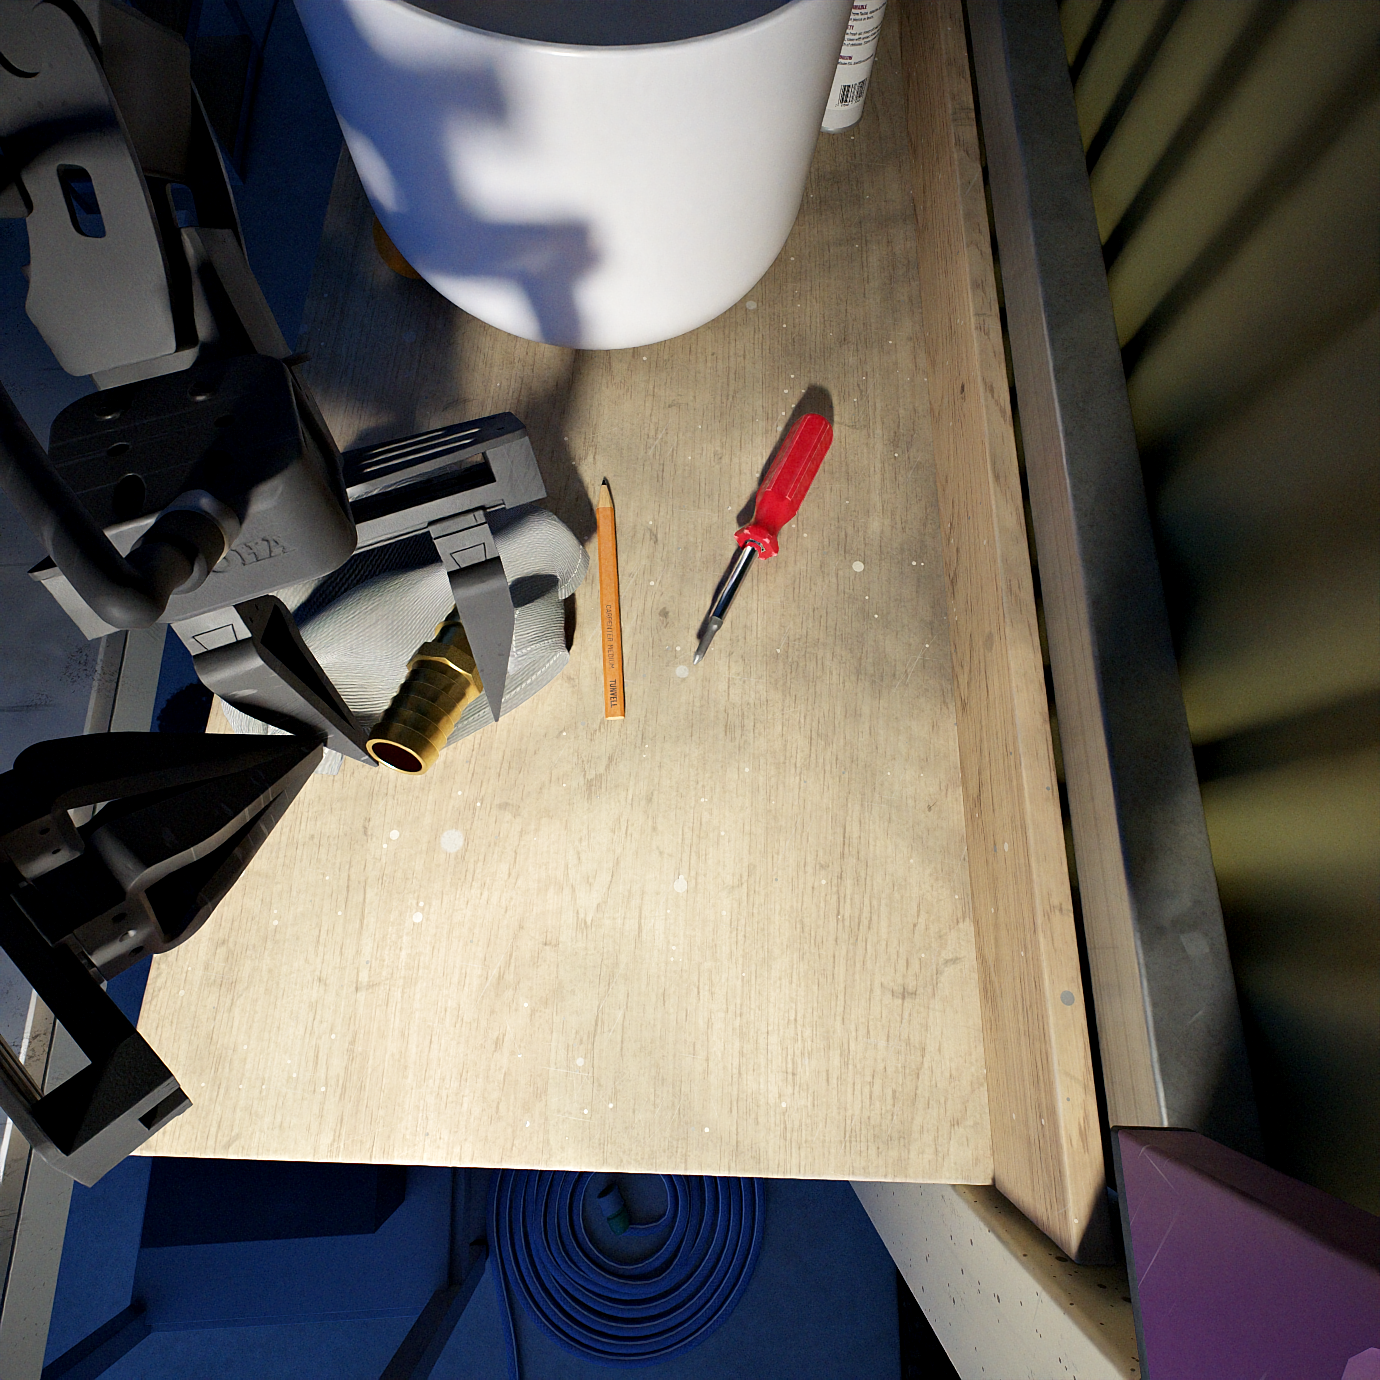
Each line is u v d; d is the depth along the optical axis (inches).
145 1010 15.29
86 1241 43.44
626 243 14.73
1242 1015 11.24
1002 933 14.24
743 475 19.11
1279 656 10.96
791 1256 43.14
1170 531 13.39
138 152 6.75
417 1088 14.84
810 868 16.12
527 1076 14.90
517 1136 14.58
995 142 17.53
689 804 16.55
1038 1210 12.51
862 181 22.18
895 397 19.83
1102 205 16.11
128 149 6.18
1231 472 11.78
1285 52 10.91
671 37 20.35
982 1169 14.39
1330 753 9.90
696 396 19.86
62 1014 6.53
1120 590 12.96
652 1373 41.48
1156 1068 10.70
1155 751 12.09
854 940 15.67
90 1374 33.96
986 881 15.07
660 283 15.98
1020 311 15.89
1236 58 12.55
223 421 5.42
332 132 70.54
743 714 17.18
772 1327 42.11
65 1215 14.75
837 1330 42.06
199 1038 15.13
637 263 15.28
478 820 16.45
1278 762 10.80
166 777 8.39
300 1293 37.75
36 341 18.95
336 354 20.30
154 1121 6.98
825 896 15.94
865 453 19.31
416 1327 34.54
